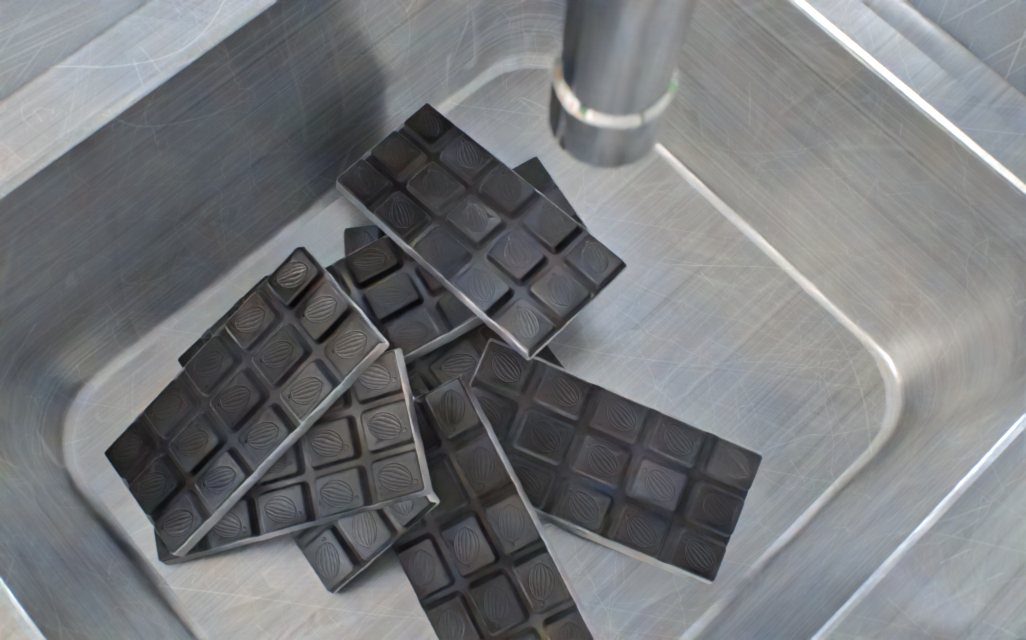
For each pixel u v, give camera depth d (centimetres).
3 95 45.9
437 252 56.3
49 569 44.2
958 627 38.4
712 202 63.2
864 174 51.7
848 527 48.9
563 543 56.3
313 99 55.2
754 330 60.5
